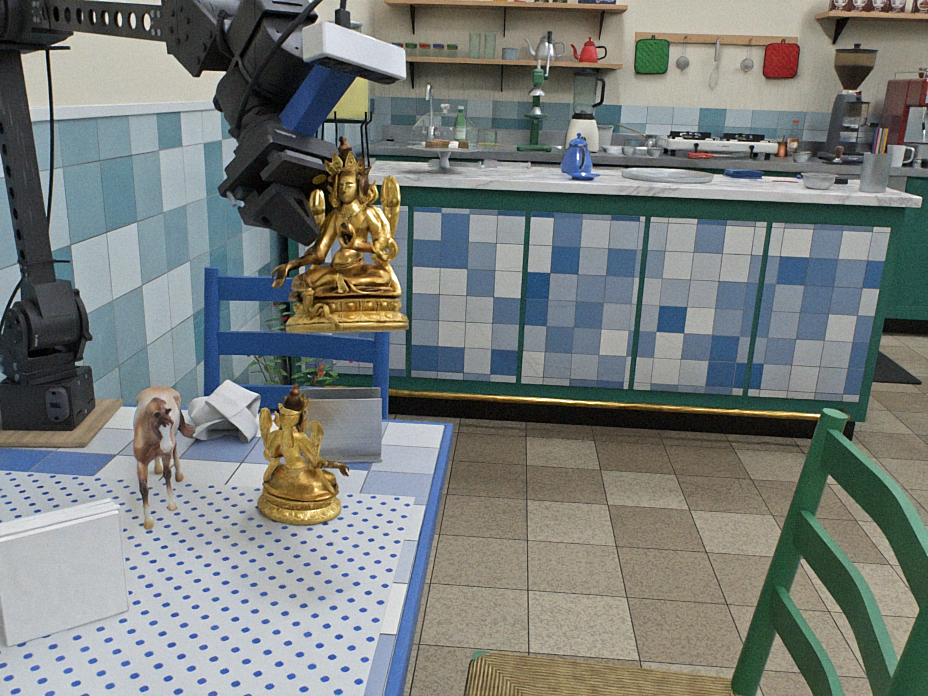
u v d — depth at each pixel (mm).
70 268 1663
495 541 2383
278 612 801
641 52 4790
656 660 1908
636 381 3123
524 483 2739
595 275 3016
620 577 2228
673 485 2761
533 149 4607
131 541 914
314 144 706
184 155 2200
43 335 1112
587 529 2466
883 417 3418
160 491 1027
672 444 3083
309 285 657
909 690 721
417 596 837
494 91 4942
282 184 677
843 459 971
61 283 1130
